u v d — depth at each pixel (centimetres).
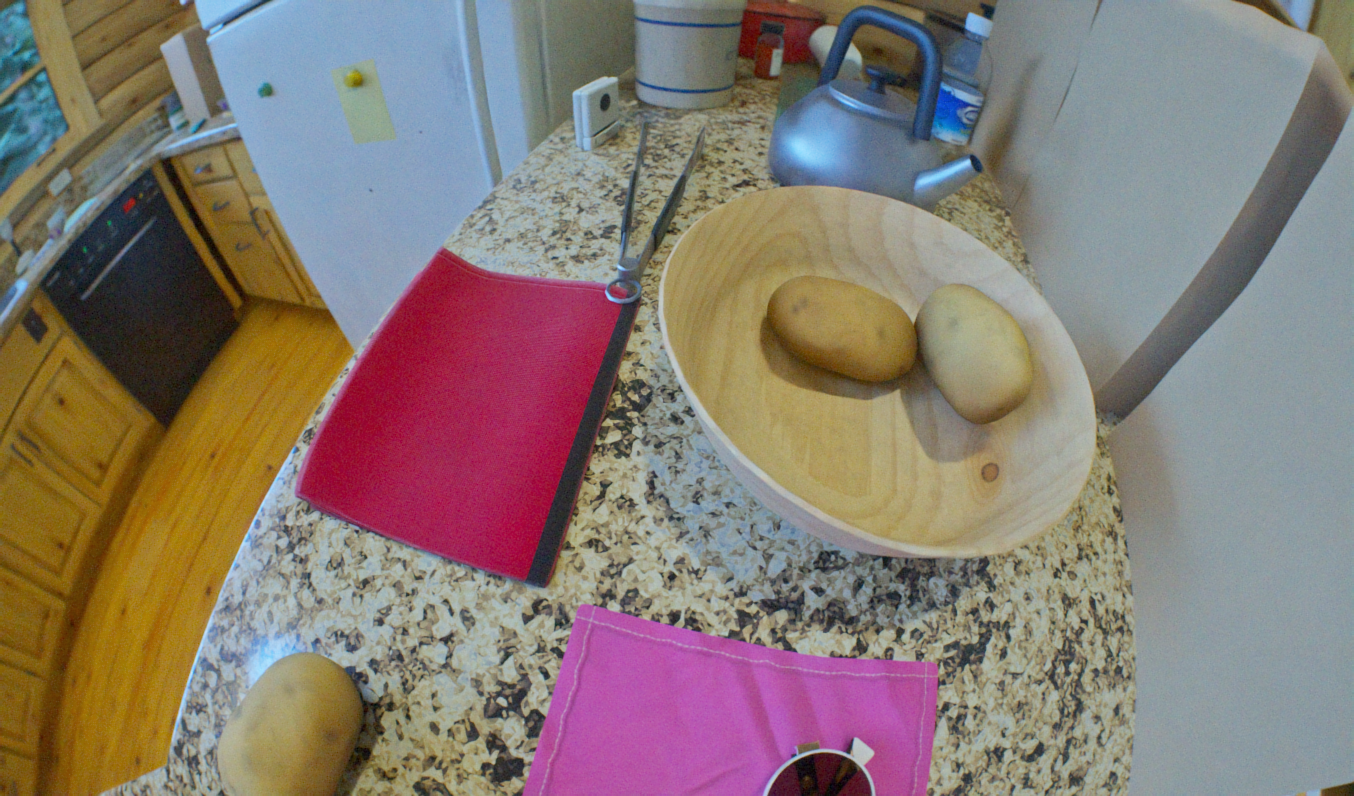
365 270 90.9
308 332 153.6
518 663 20.0
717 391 26.6
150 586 87.0
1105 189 28.8
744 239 28.8
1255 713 7.3
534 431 26.1
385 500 23.4
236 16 45.0
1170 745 12.2
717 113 57.6
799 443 27.0
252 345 149.2
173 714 66.3
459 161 64.5
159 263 101.2
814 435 27.4
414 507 23.3
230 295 142.3
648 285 35.5
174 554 95.8
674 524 24.8
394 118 58.9
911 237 29.6
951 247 28.4
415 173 67.5
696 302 26.4
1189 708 12.2
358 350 30.9
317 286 100.1
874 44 92.8
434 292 31.2
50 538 58.8
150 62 82.7
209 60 77.6
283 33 44.8
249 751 10.9
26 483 50.1
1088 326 31.7
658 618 21.8
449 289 32.1
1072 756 15.8
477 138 54.8
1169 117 18.7
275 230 114.9
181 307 116.7
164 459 114.9
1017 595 22.2
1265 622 9.2
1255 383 13.7
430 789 15.7
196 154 89.1
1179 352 23.4
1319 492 7.7
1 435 40.0
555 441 26.0
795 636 21.4
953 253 28.5
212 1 36.2
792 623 21.8
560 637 21.0
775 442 26.9
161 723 62.8
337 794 14.4
